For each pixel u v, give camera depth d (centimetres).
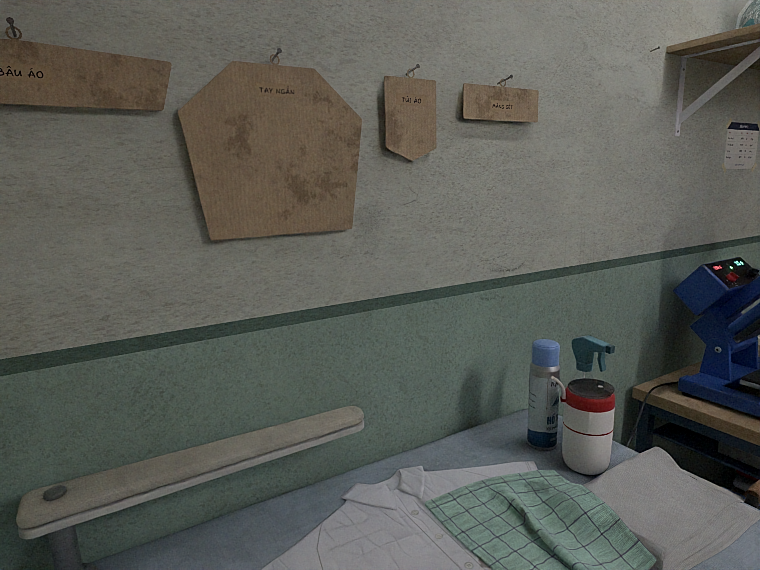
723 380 142.6
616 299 142.6
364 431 104.5
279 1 81.4
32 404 72.8
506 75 108.4
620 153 132.8
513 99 108.4
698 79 145.6
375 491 91.5
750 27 118.2
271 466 94.6
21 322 70.5
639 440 152.7
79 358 75.0
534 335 127.0
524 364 126.9
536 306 125.6
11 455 72.5
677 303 159.9
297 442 86.1
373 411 104.8
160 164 76.4
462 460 103.1
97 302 75.0
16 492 73.6
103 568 76.5
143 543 84.5
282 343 91.6
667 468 95.1
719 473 196.9
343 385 99.9
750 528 81.1
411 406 109.9
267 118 81.9
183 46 75.3
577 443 95.6
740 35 120.2
